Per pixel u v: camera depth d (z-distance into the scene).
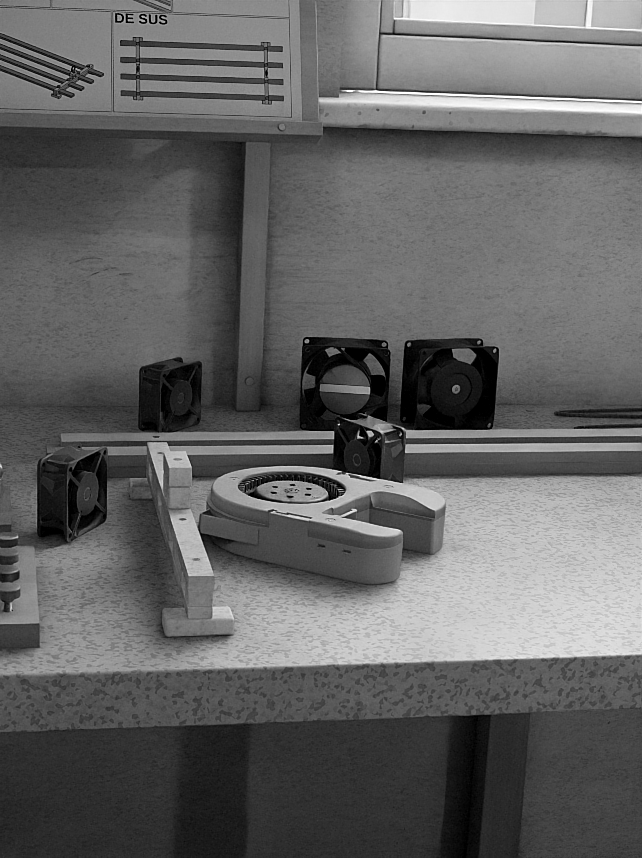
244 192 1.531
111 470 1.364
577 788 1.812
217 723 1.017
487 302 1.642
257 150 1.523
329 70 1.551
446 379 1.541
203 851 1.748
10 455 1.414
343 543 1.157
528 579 1.183
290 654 1.034
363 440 1.342
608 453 1.444
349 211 1.591
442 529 1.232
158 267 1.571
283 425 1.548
